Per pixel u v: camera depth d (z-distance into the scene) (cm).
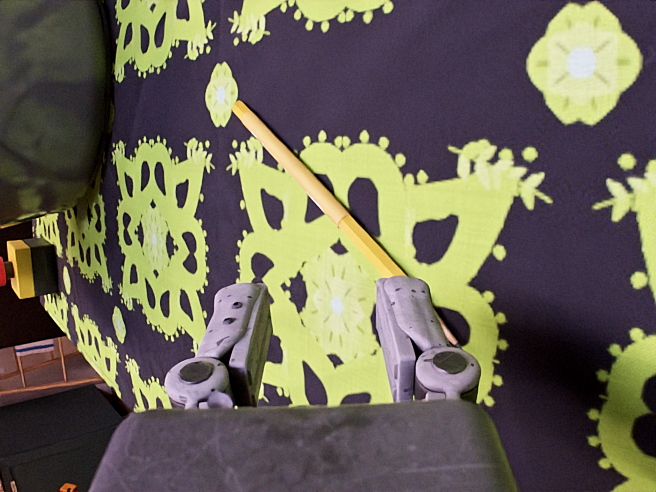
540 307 14.7
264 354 11.7
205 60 27.3
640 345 12.4
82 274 52.0
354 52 18.9
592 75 12.5
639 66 11.5
